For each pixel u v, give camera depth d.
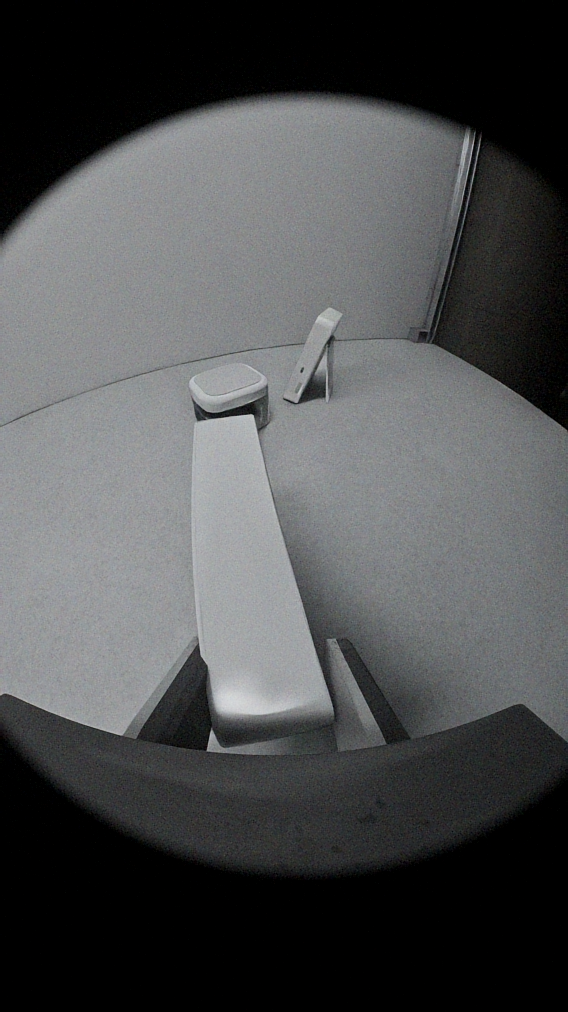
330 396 0.383
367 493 0.261
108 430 0.302
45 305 0.247
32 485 0.229
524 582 0.199
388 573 0.205
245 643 0.074
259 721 0.059
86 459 0.264
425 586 0.198
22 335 0.251
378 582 0.199
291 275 0.420
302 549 0.215
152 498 0.236
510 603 0.186
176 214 0.261
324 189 0.315
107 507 0.223
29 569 0.166
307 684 0.067
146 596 0.174
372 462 0.292
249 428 0.145
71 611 0.153
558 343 1.549
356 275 0.472
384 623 0.177
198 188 0.245
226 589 0.085
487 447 0.338
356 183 0.320
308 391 0.389
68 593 0.162
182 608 0.172
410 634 0.171
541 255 0.754
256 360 0.460
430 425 0.357
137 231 0.252
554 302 1.092
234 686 0.065
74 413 0.328
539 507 0.266
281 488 0.257
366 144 0.262
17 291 0.207
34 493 0.222
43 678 0.114
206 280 0.361
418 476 0.283
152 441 0.291
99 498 0.229
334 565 0.207
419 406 0.392
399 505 0.253
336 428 0.329
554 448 0.369
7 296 0.201
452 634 0.170
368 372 0.459
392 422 0.351
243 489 0.116
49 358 0.300
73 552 0.186
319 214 0.349
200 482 0.116
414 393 0.421
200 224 0.289
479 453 0.326
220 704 0.061
